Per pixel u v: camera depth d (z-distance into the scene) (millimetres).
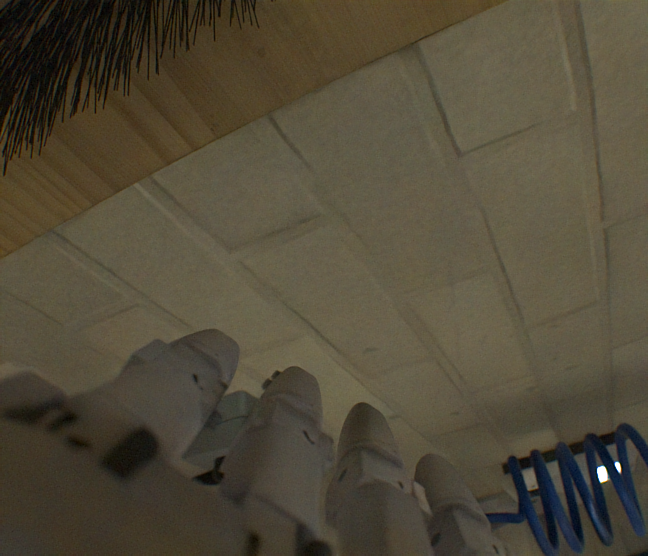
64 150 232
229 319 395
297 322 407
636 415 708
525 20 224
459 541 83
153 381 68
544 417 655
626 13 222
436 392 546
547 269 384
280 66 212
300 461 73
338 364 471
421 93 252
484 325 442
